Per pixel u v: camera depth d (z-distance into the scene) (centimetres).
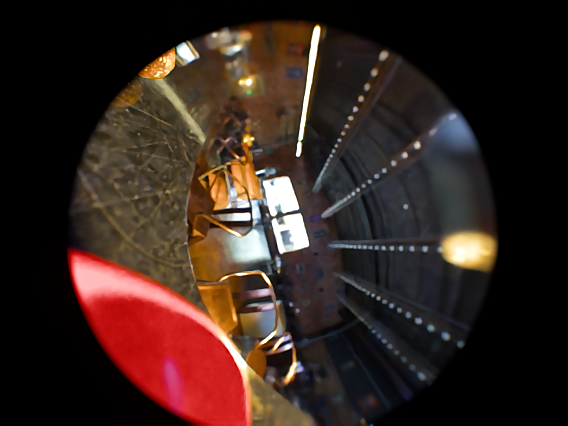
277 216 758.0
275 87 169.7
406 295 135.6
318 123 367.7
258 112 323.4
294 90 192.6
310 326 635.6
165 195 5.0
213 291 37.6
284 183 805.4
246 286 207.2
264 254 521.8
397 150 105.7
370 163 233.1
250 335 102.9
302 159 825.6
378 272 279.6
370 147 191.3
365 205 351.8
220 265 141.2
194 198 39.0
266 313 128.9
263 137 564.6
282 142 392.5
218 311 33.2
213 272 116.8
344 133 159.9
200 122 7.4
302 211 759.7
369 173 262.7
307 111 346.1
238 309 48.0
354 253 525.5
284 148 747.0
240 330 102.8
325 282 694.4
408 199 134.6
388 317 182.9
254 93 252.7
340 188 513.4
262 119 387.2
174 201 6.3
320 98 204.6
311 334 600.6
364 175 295.4
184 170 7.3
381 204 256.3
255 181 133.6
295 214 771.6
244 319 121.9
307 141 397.6
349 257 582.4
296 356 303.4
